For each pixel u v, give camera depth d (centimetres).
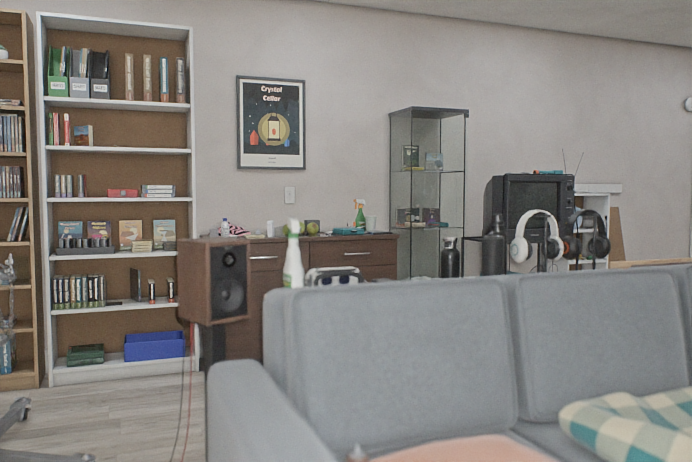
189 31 333.5
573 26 448.2
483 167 444.2
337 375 138.5
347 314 142.0
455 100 431.8
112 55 343.6
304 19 386.9
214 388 145.2
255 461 102.8
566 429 148.5
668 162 512.6
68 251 321.0
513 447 123.6
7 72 324.8
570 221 227.1
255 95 377.3
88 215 344.3
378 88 409.0
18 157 321.1
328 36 393.6
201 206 370.3
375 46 406.3
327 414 136.7
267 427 113.5
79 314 345.9
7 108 302.8
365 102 406.2
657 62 500.8
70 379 323.3
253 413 120.7
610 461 136.4
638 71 493.7
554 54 461.4
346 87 400.4
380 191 414.5
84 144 329.1
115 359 339.2
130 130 349.7
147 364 337.6
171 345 341.0
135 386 319.8
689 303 186.7
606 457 137.0
